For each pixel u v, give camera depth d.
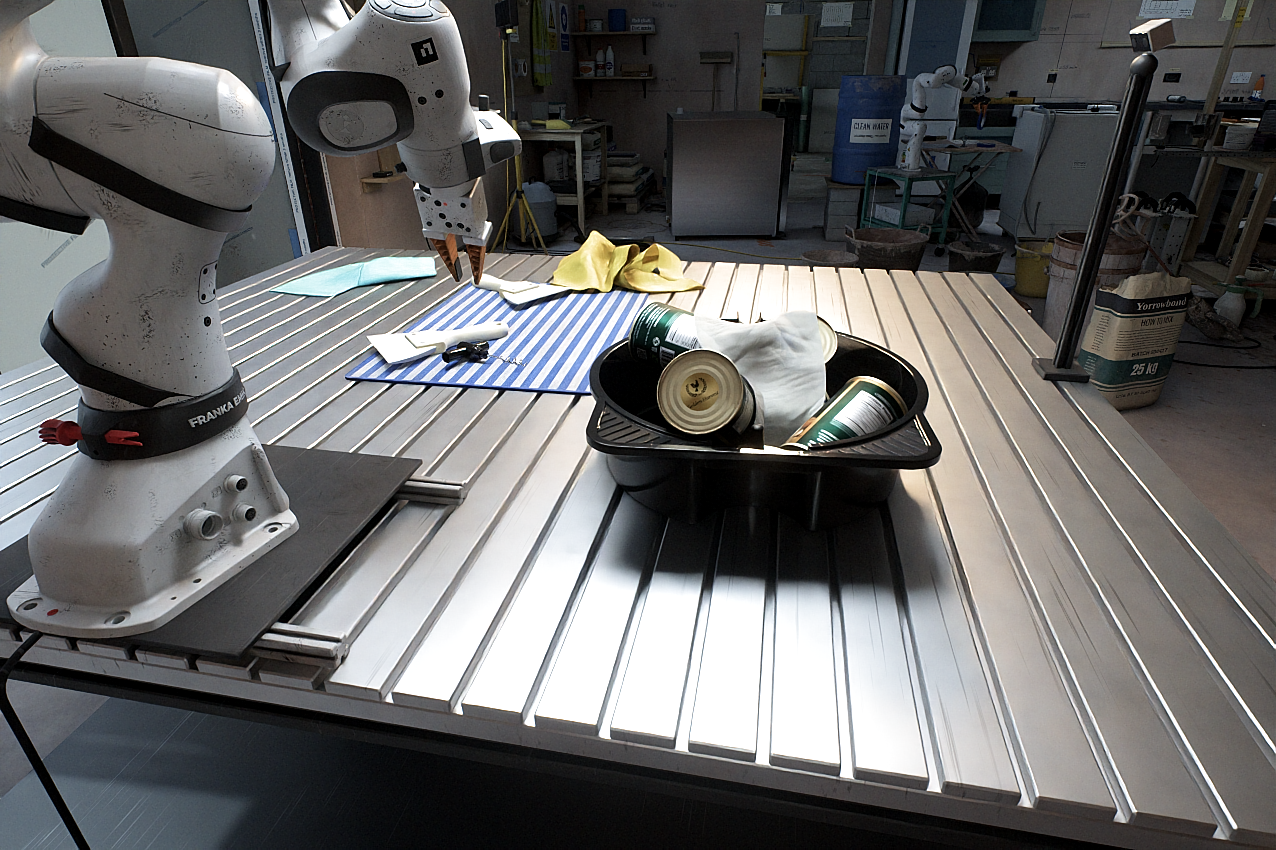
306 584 0.593
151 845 1.045
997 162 6.476
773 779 0.483
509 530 0.702
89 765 1.166
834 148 5.426
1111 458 0.822
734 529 0.702
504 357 1.106
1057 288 3.311
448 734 0.545
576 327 1.230
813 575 0.638
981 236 5.699
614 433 0.666
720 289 1.445
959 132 6.424
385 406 0.960
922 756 0.471
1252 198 5.290
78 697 1.587
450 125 0.735
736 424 0.670
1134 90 0.870
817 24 10.431
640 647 0.561
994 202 7.033
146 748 1.194
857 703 0.510
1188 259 4.160
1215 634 0.569
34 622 0.541
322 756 1.178
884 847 1.035
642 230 5.988
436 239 0.889
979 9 6.214
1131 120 0.888
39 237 2.225
